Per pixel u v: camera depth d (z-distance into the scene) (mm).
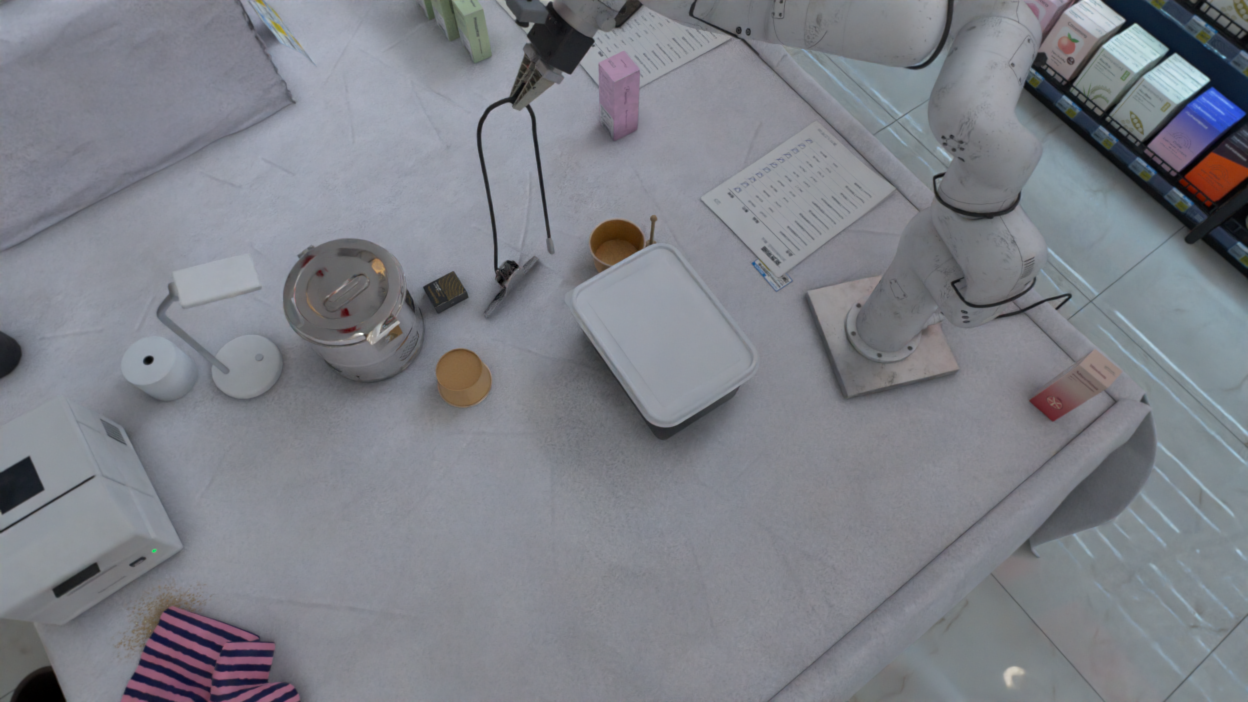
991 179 842
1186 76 2193
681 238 1410
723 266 1389
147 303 1337
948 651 1850
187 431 1248
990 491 1234
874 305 1225
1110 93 2290
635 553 1185
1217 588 1920
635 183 1457
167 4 1228
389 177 1451
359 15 1611
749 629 1144
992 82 775
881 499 1226
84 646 1116
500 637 1133
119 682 1098
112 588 1129
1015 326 1353
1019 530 1222
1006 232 910
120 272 1360
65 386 1274
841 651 1122
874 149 1477
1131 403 1278
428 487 1219
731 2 914
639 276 1227
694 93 1546
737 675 1119
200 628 1111
